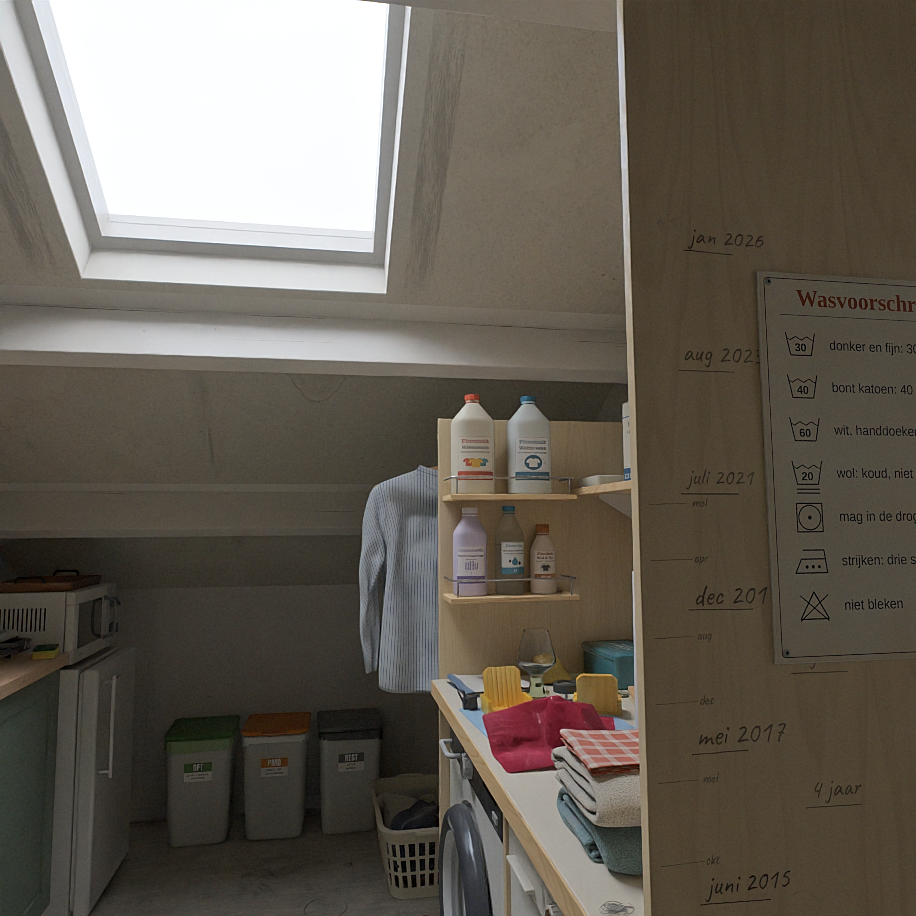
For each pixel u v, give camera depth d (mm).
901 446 741
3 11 1392
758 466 714
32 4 1445
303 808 3014
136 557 3012
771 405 718
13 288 1851
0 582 2468
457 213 1790
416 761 3389
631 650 1826
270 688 3301
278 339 1952
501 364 2025
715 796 673
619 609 2021
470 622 1941
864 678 713
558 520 2014
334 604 3390
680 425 703
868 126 777
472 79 1523
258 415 2345
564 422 2045
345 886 2565
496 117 1597
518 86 1545
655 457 695
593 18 1288
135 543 2920
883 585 722
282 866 2718
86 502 2577
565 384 2370
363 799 3026
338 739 3011
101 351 1832
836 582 712
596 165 1719
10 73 1425
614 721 1481
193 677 3246
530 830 966
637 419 695
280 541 3020
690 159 734
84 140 1751
